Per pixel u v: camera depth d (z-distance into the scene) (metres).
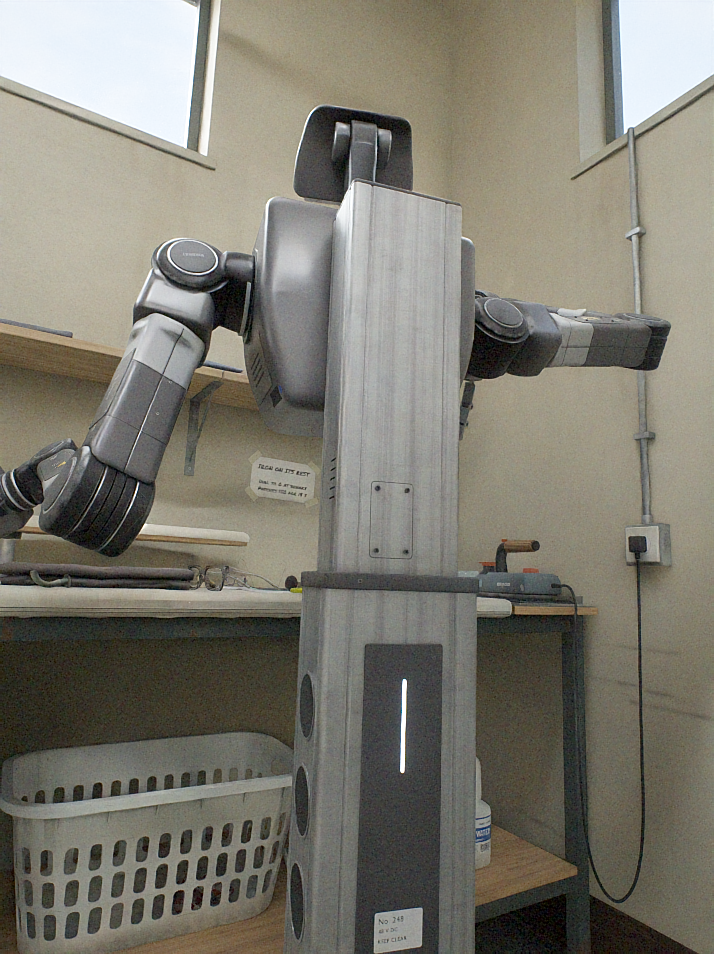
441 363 0.665
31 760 1.298
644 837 1.416
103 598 0.970
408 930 0.548
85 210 1.650
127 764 1.397
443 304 0.677
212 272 0.780
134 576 1.096
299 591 1.204
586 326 0.980
